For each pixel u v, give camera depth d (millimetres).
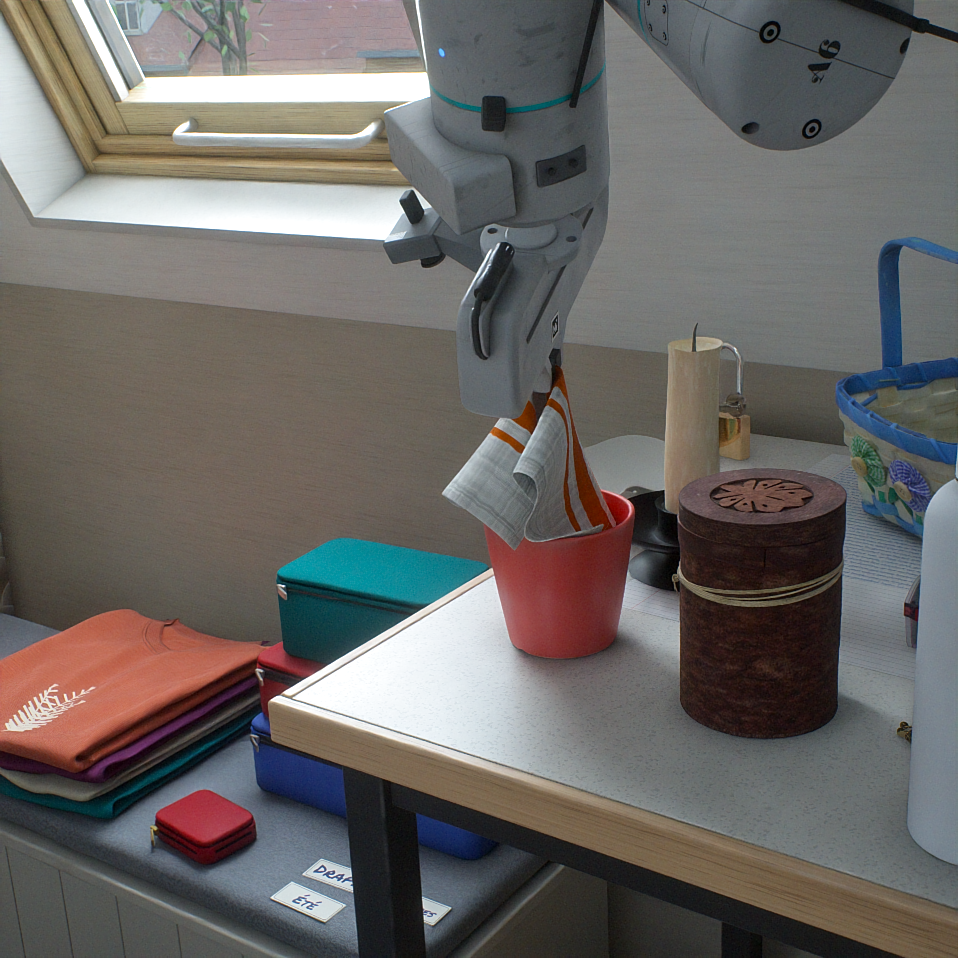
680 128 1282
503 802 823
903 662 931
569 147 751
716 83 623
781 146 650
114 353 2016
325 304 1741
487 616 1034
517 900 1467
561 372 901
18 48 1882
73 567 2228
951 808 705
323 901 1409
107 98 1921
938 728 699
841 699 887
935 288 1259
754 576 811
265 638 2008
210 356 1901
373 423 1764
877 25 620
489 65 712
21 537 2287
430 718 889
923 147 1170
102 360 2036
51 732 1600
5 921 1763
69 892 1653
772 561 805
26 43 1873
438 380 1682
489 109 718
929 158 1174
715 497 847
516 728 871
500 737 861
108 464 2099
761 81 620
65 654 1790
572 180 766
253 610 2005
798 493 843
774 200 1283
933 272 1249
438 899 1404
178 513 2039
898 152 1185
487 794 829
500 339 779
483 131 741
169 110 1871
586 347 1546
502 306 779
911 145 1174
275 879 1451
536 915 1519
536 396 932
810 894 715
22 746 1568
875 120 1175
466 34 704
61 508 2201
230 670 1710
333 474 1832
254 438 1899
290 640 1562
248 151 1821
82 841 1567
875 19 618
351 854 968
